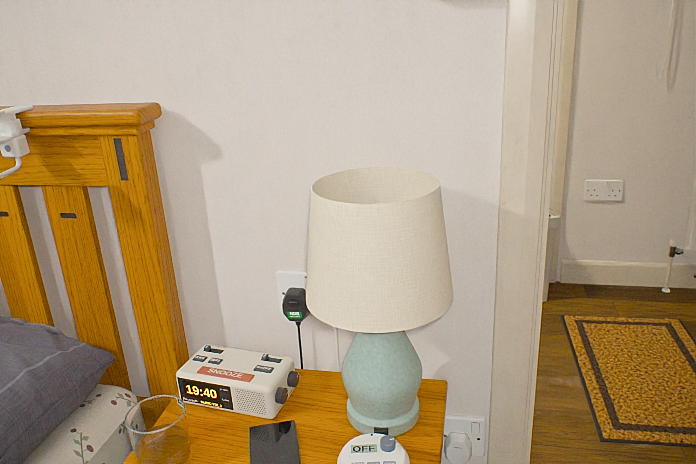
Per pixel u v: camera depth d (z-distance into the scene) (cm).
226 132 97.5
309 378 104.7
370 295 75.7
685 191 233.2
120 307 115.5
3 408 82.6
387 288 75.4
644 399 178.8
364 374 86.3
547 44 81.6
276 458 85.2
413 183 87.8
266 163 98.1
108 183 97.0
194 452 88.4
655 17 213.5
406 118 90.6
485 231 94.5
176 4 91.5
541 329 221.3
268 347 111.6
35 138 97.9
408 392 87.1
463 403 107.1
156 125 99.7
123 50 96.0
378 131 92.2
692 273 242.8
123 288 113.6
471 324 101.0
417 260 75.7
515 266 93.8
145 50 95.3
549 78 83.4
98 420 98.3
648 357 199.4
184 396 98.0
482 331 101.1
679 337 209.6
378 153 93.5
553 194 242.9
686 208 235.5
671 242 235.9
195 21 91.9
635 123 228.0
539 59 82.3
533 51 81.8
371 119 91.8
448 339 103.0
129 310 115.3
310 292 82.4
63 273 107.6
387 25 86.2
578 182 240.7
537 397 184.0
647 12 213.5
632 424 168.5
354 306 76.7
